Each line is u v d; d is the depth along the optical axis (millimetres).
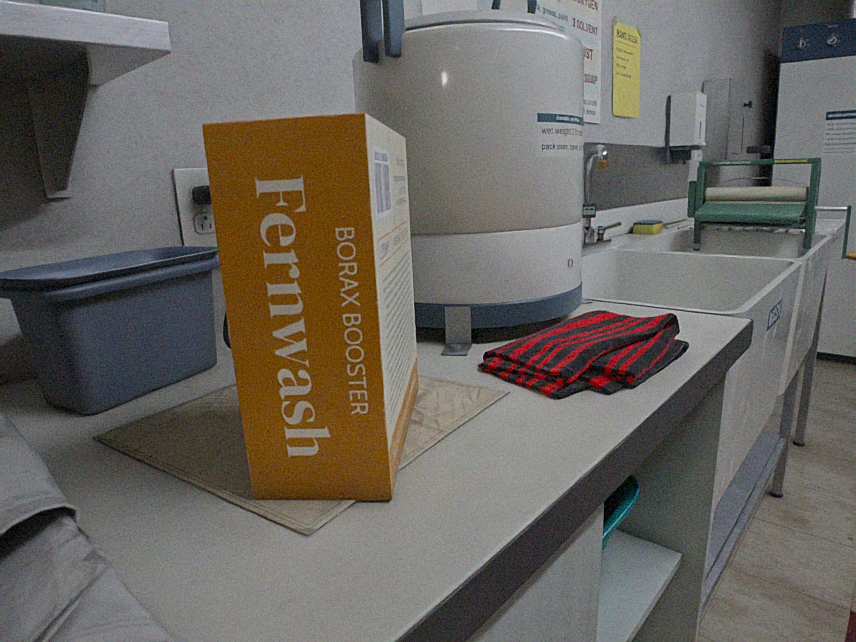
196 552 322
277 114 858
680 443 853
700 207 1845
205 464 424
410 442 447
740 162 1773
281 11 837
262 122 310
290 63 862
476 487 380
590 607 504
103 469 425
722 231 1867
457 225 669
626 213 1852
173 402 558
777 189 1722
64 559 250
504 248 676
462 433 463
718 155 2390
